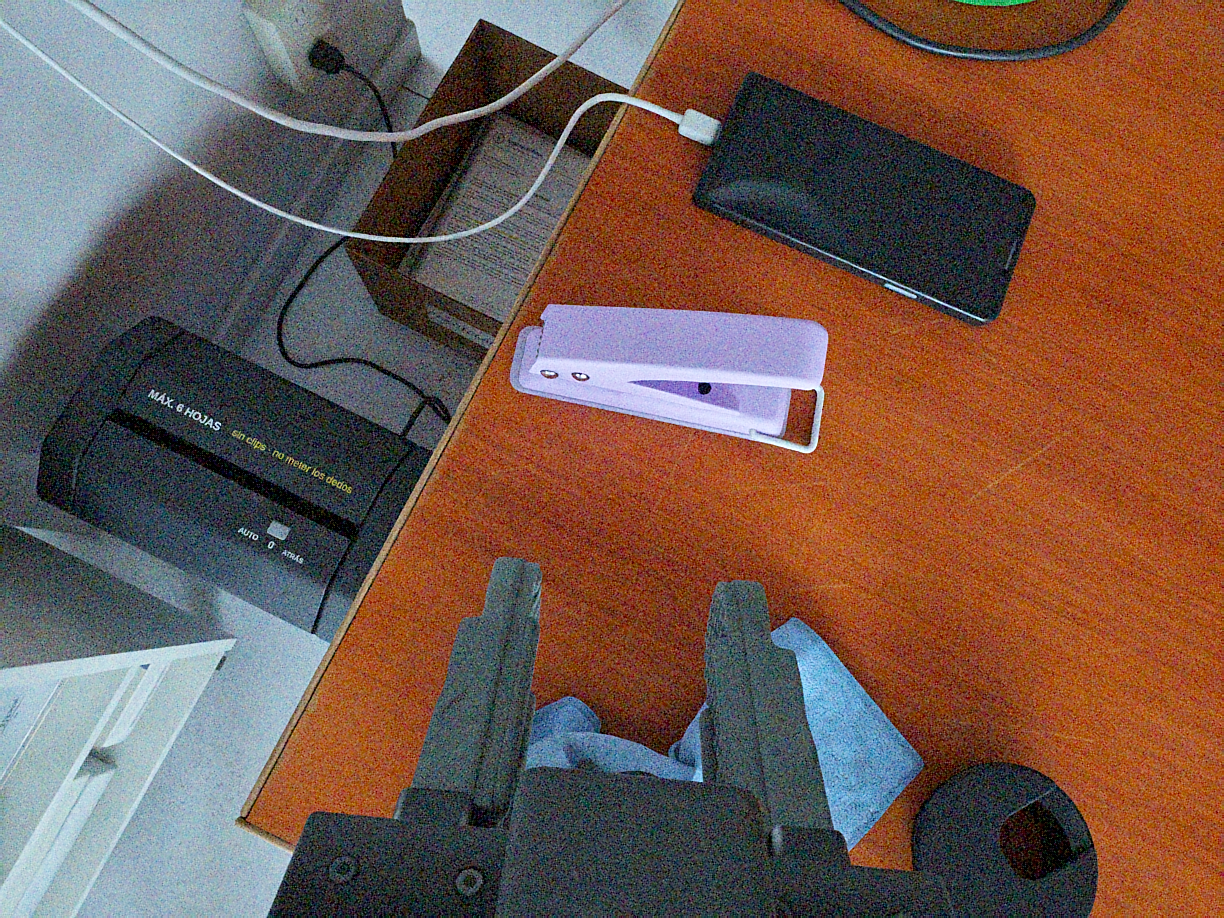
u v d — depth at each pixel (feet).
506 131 3.631
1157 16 1.388
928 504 1.201
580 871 0.306
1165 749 1.162
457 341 3.508
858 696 1.133
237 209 3.148
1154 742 1.163
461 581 1.131
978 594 1.183
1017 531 1.204
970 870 1.042
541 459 1.170
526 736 0.584
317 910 0.356
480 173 3.585
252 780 3.299
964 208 1.259
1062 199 1.310
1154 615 1.197
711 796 0.340
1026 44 1.358
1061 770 1.146
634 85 1.290
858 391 1.225
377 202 3.062
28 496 2.766
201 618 3.397
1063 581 1.196
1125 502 1.225
